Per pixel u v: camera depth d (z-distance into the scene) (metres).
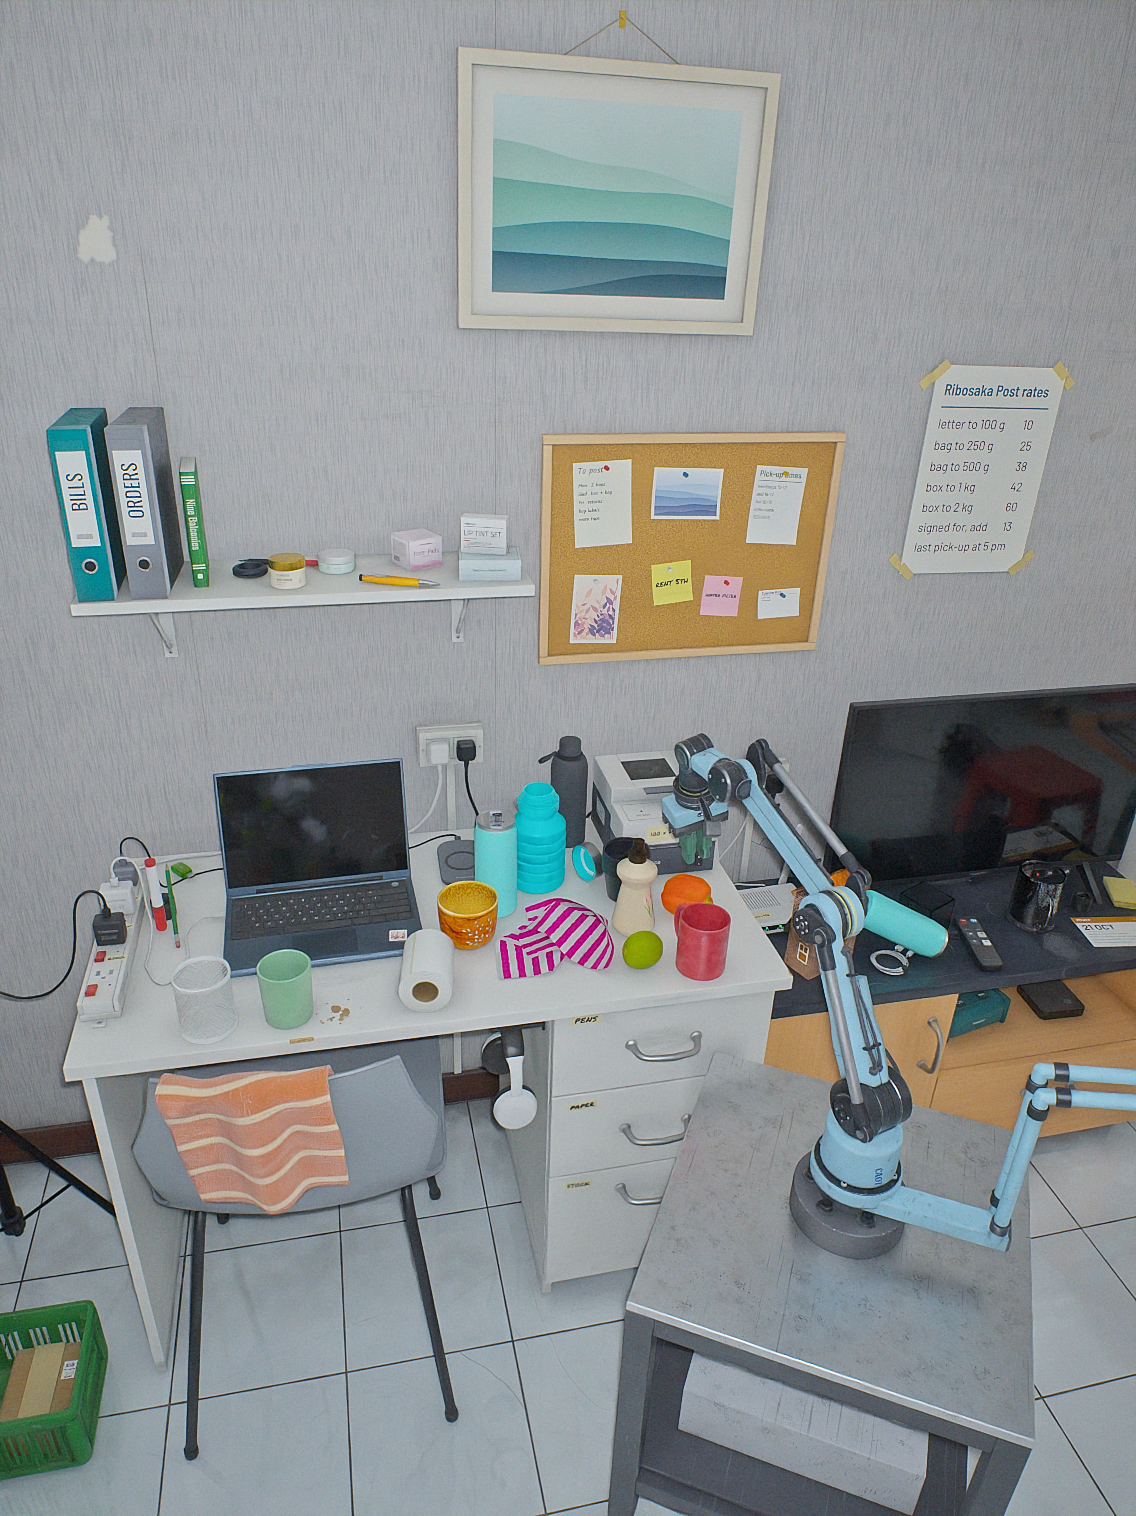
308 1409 1.776
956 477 1.982
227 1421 1.753
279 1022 1.528
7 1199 1.925
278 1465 1.693
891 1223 1.391
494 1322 1.931
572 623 1.934
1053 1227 2.151
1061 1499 1.677
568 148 1.581
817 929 1.302
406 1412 1.777
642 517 1.876
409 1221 1.673
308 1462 1.699
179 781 1.920
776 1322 1.308
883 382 1.872
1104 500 2.085
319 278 1.597
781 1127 1.596
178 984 1.619
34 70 1.403
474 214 1.594
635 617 1.962
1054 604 2.172
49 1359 1.743
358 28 1.463
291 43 1.454
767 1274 1.369
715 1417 1.507
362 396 1.689
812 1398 1.498
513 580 1.695
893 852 2.145
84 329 1.558
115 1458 1.692
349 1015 1.568
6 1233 1.954
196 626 1.798
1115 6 1.668
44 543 1.682
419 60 1.497
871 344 1.835
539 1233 1.954
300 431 1.692
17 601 1.713
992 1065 2.152
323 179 1.539
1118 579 2.179
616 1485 1.516
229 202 1.525
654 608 1.962
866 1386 1.240
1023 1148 1.243
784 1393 1.504
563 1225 1.874
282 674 1.871
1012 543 2.075
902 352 1.854
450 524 1.816
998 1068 2.146
